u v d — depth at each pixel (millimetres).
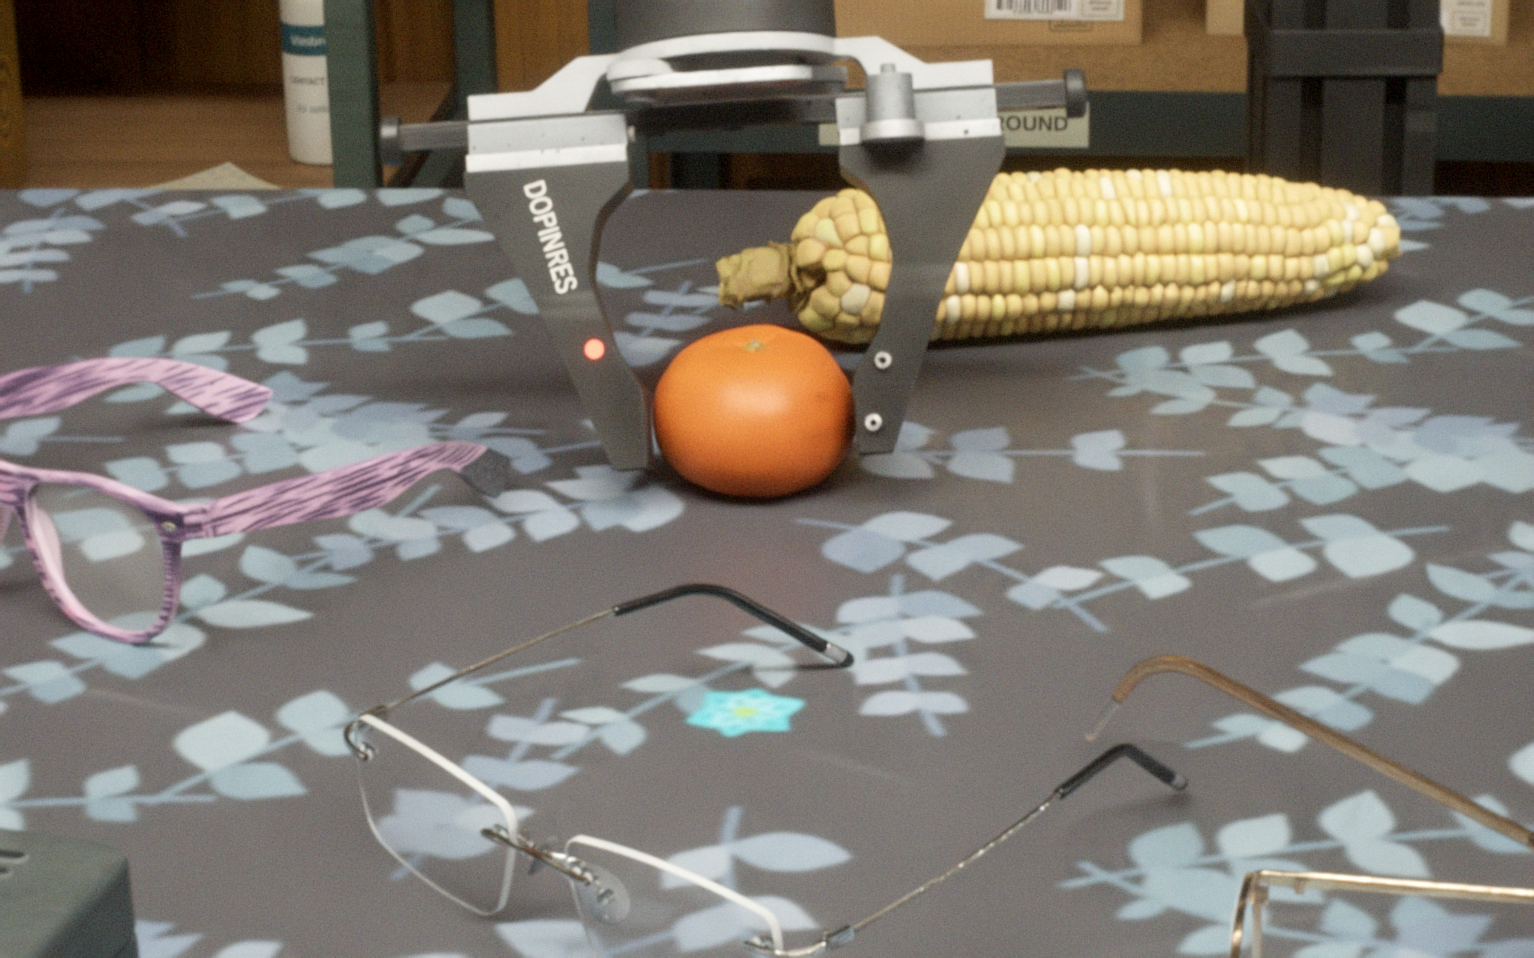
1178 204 968
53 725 755
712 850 696
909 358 852
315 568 835
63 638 799
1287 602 804
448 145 865
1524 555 826
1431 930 657
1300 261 976
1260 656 776
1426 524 846
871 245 952
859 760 732
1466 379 941
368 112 2119
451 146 865
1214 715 748
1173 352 966
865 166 853
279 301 1025
